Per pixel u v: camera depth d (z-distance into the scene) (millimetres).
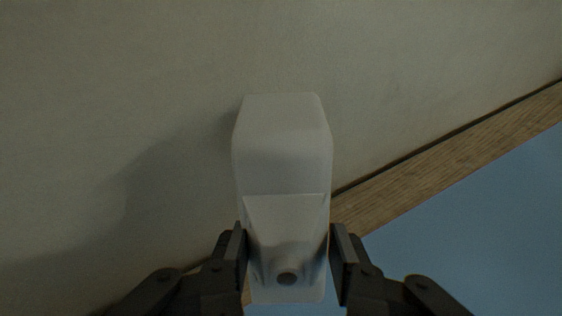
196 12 164
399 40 257
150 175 212
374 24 233
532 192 317
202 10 165
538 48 400
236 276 126
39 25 135
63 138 168
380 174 348
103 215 212
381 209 313
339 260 131
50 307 239
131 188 210
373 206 316
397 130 344
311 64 225
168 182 224
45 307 236
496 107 446
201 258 301
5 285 206
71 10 137
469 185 328
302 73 226
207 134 216
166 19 159
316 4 198
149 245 253
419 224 296
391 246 281
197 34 171
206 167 233
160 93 181
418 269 263
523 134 385
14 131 154
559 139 373
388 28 243
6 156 159
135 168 203
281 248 135
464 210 305
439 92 340
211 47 180
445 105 365
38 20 134
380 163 370
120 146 188
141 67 167
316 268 151
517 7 317
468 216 300
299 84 231
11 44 134
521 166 344
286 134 129
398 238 286
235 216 288
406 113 332
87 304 258
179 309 109
